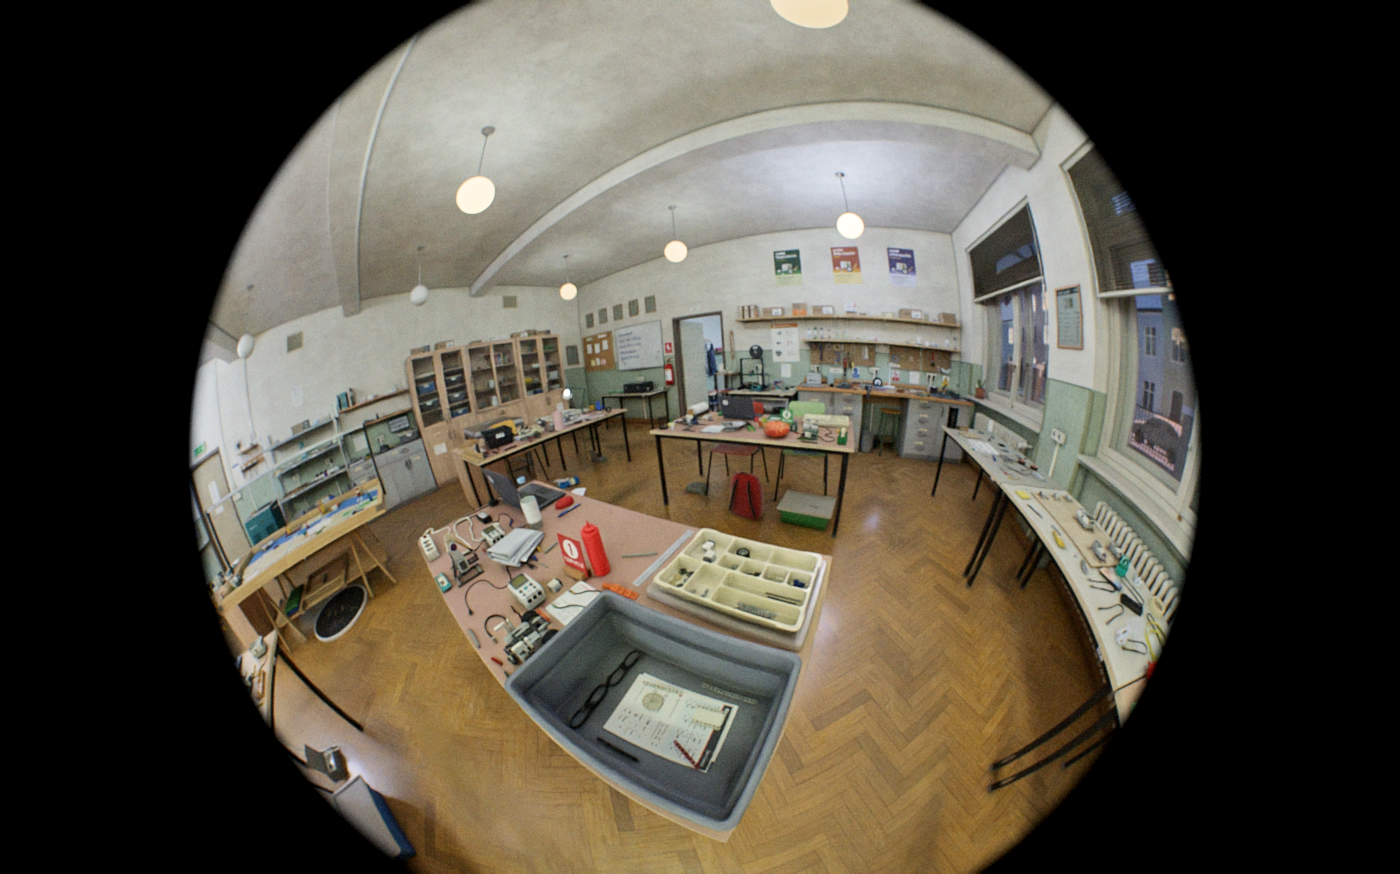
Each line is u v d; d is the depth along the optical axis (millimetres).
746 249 3739
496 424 3094
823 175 1768
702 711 392
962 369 2731
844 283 3272
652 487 3010
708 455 3805
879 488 2511
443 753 419
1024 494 790
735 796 191
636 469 3524
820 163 1572
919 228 2319
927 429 2831
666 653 509
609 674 479
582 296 5610
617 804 461
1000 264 1322
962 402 2428
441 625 1146
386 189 583
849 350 3587
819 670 992
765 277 3792
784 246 3456
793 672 345
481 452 2181
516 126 775
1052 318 771
